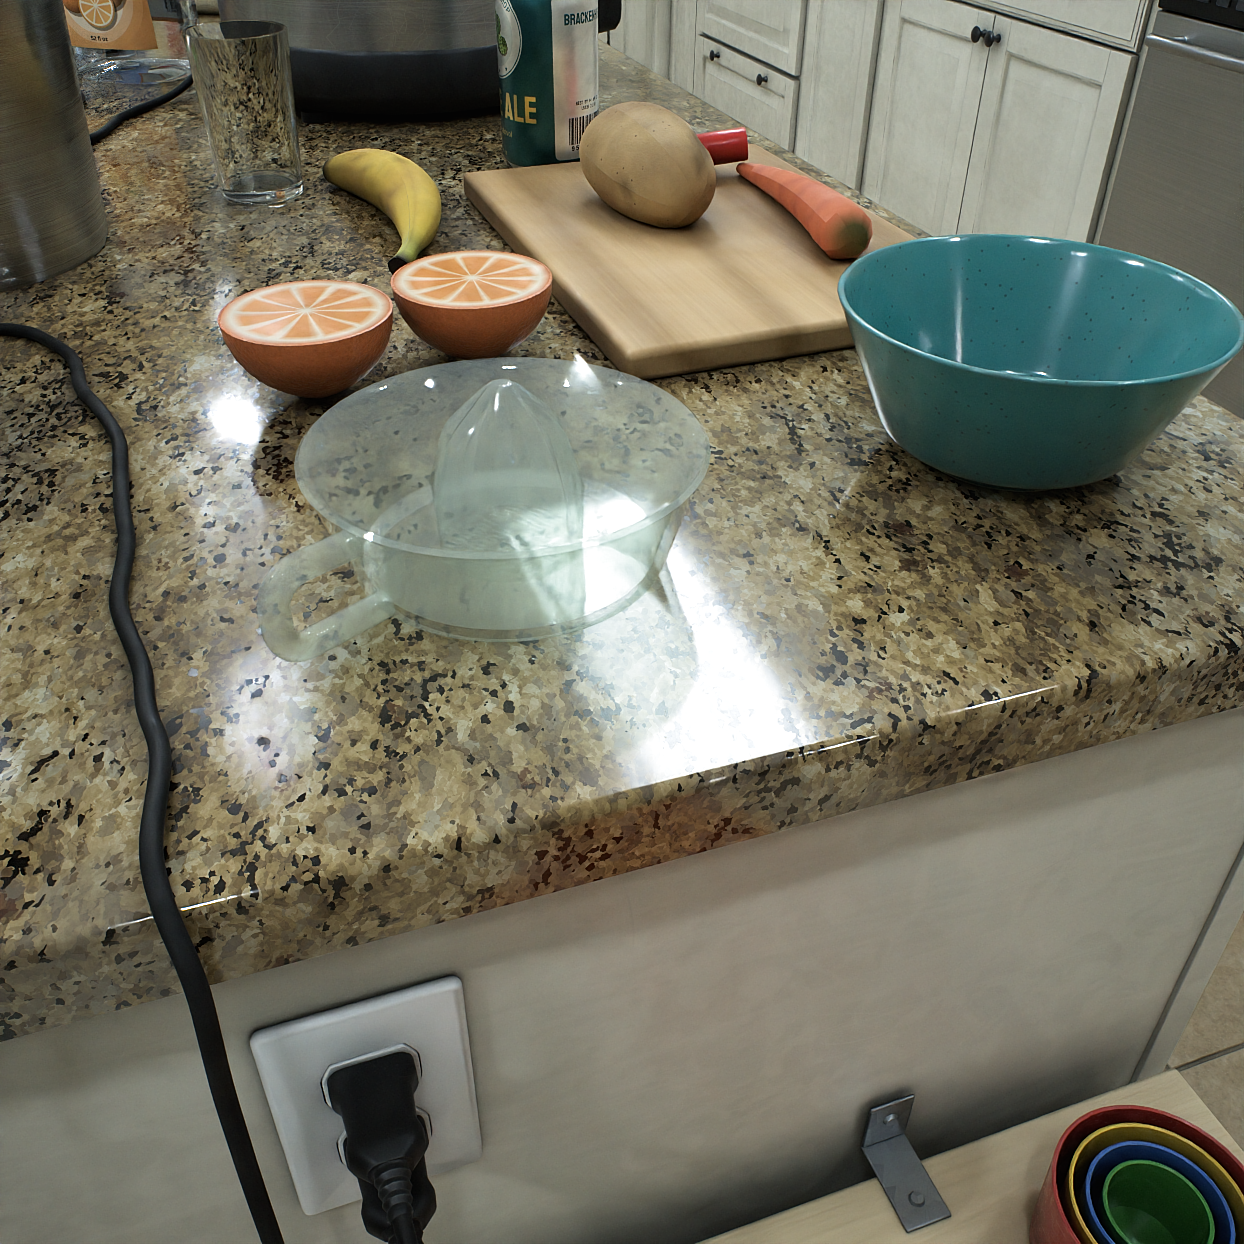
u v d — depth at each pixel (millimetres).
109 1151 389
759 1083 510
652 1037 460
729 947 442
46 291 626
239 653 378
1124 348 490
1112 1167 529
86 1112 374
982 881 476
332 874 305
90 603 399
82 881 302
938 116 2715
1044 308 509
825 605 400
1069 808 467
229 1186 422
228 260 665
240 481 466
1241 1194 500
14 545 428
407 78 869
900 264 500
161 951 299
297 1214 448
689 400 525
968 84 2588
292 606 398
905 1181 557
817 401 525
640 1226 550
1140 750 460
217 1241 440
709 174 645
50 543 429
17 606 398
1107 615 396
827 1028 502
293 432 499
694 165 641
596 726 350
